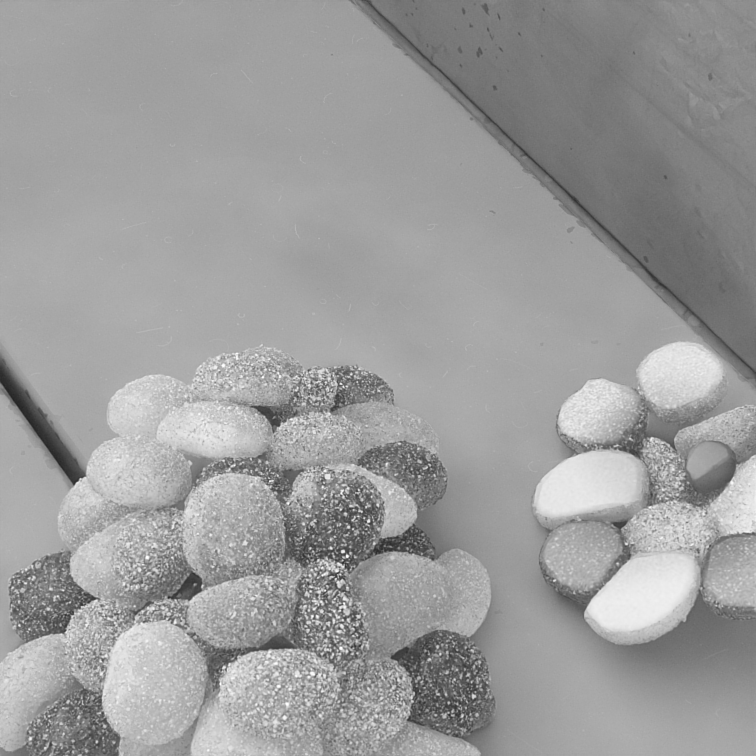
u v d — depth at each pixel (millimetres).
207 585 432
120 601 444
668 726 451
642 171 896
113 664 393
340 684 406
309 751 397
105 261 544
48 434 514
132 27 614
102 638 429
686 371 496
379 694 404
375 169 575
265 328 530
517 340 531
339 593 402
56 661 438
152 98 592
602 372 525
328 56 609
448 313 537
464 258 551
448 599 420
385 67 607
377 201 566
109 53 605
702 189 860
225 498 401
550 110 943
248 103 592
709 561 453
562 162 955
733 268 867
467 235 558
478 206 566
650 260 925
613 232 943
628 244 936
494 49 964
